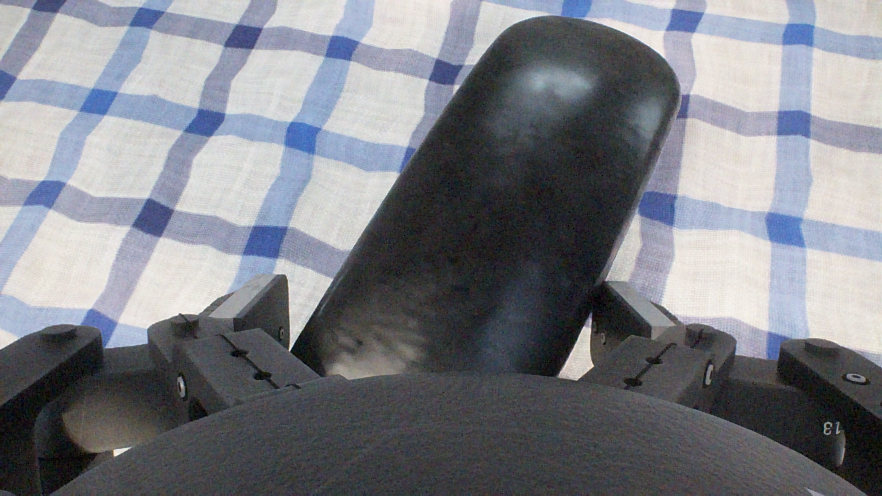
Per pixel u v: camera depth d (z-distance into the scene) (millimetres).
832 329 170
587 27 176
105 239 187
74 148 202
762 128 197
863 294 174
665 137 161
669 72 170
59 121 207
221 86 211
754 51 210
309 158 197
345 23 217
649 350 90
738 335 171
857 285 175
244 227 186
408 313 137
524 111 158
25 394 85
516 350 134
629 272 179
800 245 181
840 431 104
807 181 189
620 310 134
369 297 140
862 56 207
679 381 80
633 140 156
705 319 173
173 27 222
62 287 181
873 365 101
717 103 202
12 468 82
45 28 224
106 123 205
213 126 204
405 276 140
